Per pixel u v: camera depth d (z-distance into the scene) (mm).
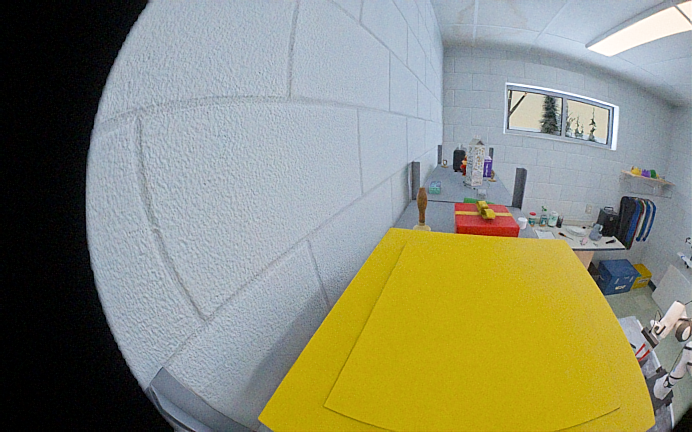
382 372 127
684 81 582
